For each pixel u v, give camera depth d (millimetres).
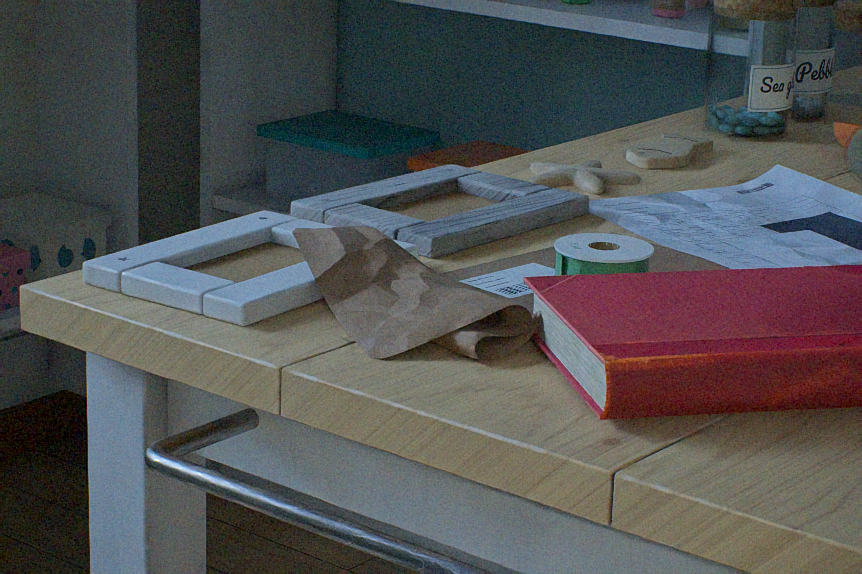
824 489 1036
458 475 1119
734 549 1010
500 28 2819
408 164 2687
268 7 2885
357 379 1176
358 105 3018
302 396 1185
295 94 2971
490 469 1103
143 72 3117
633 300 1210
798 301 1220
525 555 1179
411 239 1435
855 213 1574
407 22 2924
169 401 1353
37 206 2880
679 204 1603
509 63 2821
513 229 1492
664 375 1104
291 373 1187
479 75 2860
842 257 1463
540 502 1085
